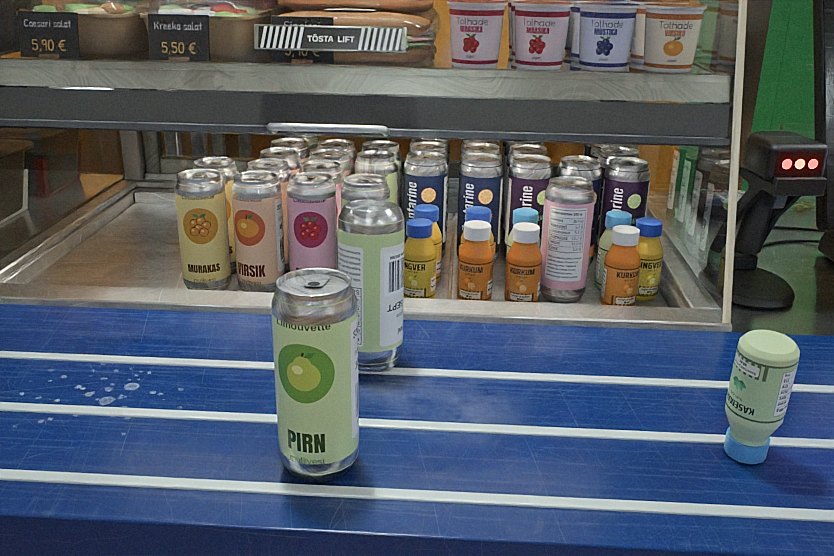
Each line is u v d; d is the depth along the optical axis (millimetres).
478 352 778
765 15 2802
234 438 634
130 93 897
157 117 896
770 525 545
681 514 555
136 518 543
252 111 890
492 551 531
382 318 709
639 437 640
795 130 2938
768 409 581
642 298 994
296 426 561
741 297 939
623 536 533
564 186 937
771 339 583
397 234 696
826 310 934
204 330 815
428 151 1106
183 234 967
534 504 560
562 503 561
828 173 900
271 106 889
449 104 878
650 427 658
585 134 875
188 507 554
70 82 905
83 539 548
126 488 573
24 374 725
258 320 839
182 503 558
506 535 532
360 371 735
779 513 554
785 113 2918
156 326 822
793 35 2821
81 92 899
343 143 1149
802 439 640
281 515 548
